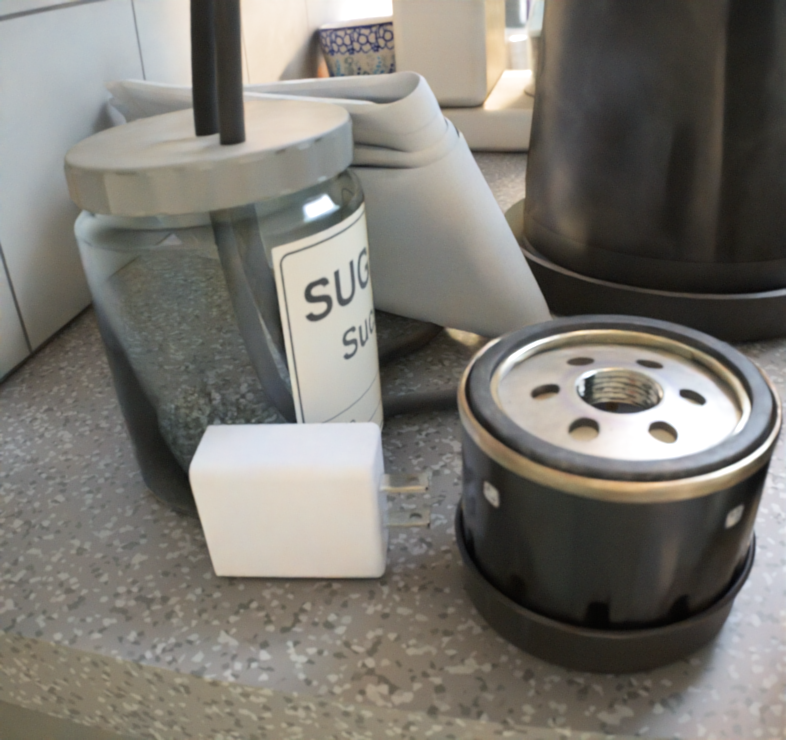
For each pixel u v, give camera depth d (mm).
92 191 191
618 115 298
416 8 560
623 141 300
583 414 171
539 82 341
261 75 579
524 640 180
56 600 208
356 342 229
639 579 157
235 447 200
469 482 180
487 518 174
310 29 677
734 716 161
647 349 199
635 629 166
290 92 274
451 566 213
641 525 150
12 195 321
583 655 172
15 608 205
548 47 325
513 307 293
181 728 201
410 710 172
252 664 186
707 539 155
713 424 167
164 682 190
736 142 283
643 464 148
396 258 303
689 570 158
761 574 199
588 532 154
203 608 204
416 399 273
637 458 159
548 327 202
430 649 188
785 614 185
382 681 180
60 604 207
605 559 156
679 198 297
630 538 152
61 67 344
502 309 295
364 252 227
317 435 203
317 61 702
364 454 194
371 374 243
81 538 232
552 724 165
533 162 355
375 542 201
